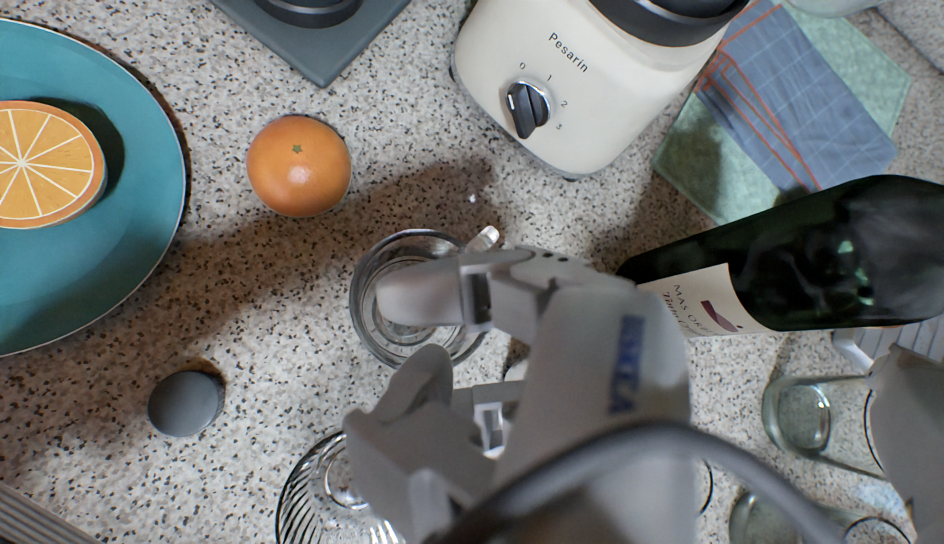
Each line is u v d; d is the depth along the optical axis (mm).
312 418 321
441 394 159
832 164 498
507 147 404
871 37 577
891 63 572
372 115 374
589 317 119
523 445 95
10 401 277
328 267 343
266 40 347
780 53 507
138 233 303
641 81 295
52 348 287
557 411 97
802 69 512
